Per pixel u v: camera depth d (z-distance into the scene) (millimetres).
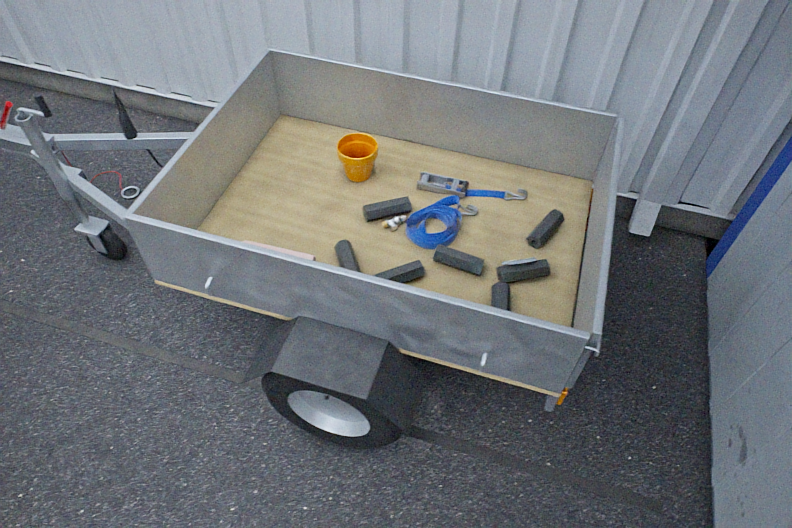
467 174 2089
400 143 2192
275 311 1684
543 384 1538
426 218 1936
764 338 1750
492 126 2031
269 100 2167
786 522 1392
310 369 1548
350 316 1577
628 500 1800
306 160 2123
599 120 1887
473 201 2003
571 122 1924
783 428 1509
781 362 1616
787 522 1388
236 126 1979
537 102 1907
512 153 2092
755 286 1889
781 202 1857
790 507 1391
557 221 1889
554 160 2059
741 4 1692
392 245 1871
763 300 1821
